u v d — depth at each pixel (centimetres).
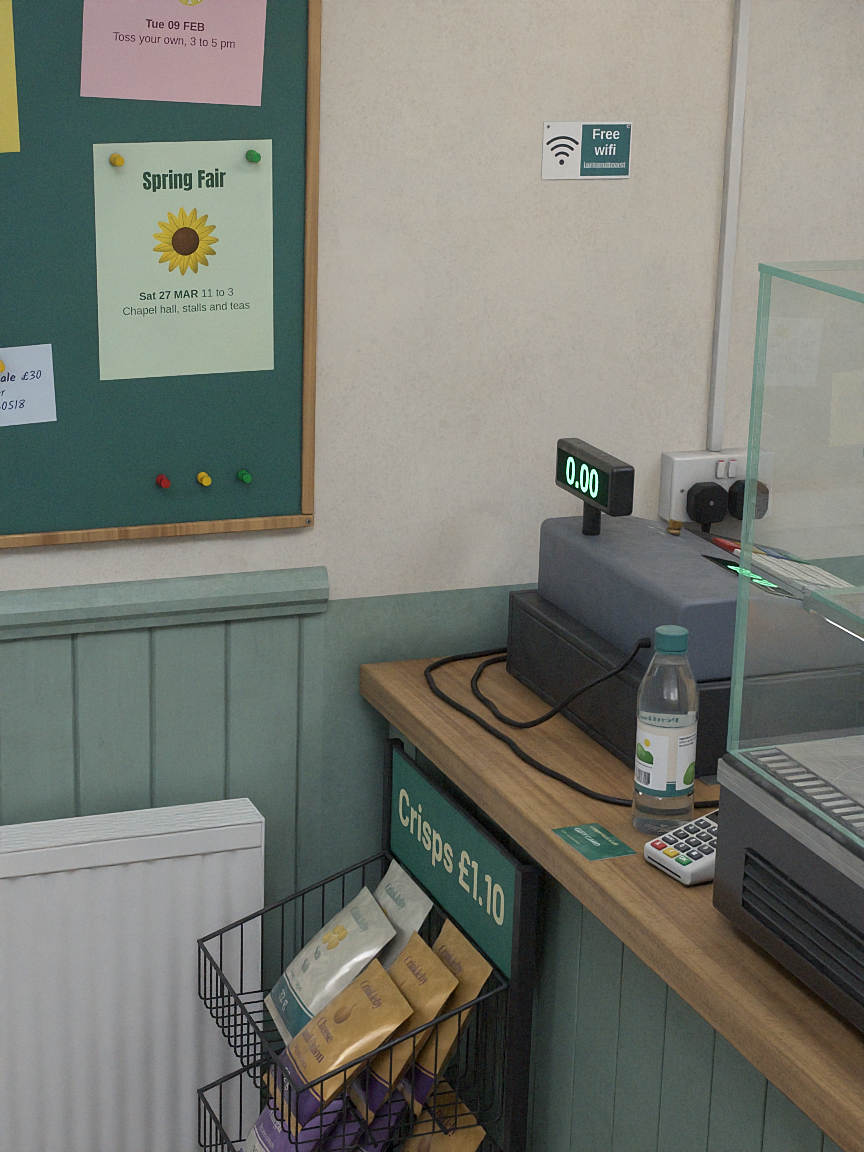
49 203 252.6
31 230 252.7
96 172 253.6
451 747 254.0
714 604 243.0
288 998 262.8
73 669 270.2
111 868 267.4
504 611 289.2
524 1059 242.1
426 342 275.1
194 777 279.6
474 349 277.7
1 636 264.5
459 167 270.5
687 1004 212.6
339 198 266.0
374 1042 241.6
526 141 272.7
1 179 250.0
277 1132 266.2
